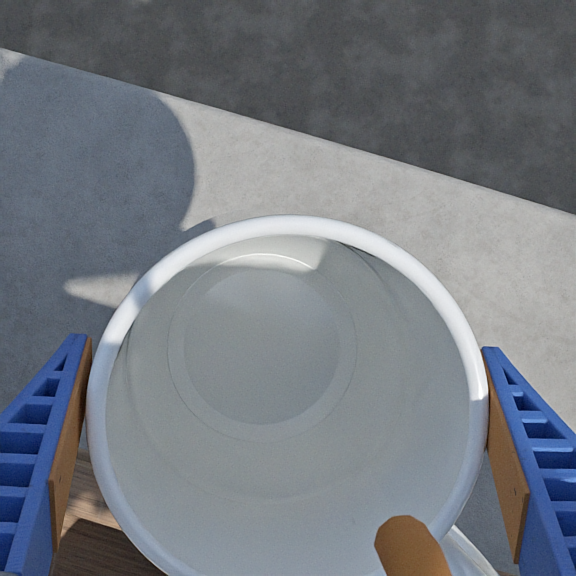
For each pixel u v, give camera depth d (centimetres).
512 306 62.1
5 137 62.5
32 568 21.9
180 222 62.2
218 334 38.2
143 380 36.5
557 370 61.8
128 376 35.0
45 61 63.3
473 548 34.5
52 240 61.9
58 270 61.7
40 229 61.9
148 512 28.8
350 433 37.4
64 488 25.1
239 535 31.8
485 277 62.3
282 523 33.3
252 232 26.9
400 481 31.8
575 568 22.4
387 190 62.7
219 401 38.4
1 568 22.2
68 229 62.0
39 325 61.3
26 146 62.5
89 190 62.3
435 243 62.4
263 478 36.9
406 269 27.2
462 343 27.5
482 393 27.6
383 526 11.8
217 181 62.5
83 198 62.2
